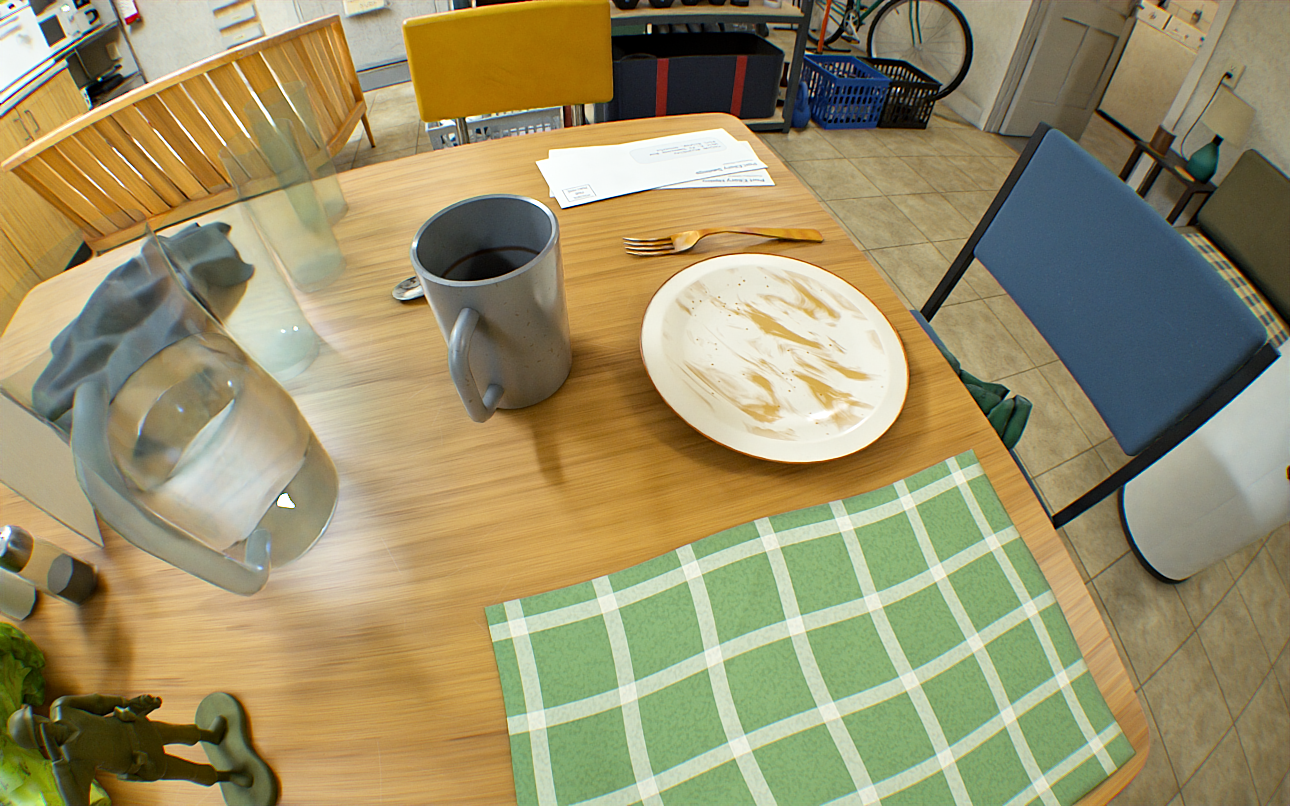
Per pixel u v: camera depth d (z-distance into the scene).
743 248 0.450
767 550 0.283
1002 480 0.306
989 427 0.333
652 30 3.001
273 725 0.215
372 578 0.272
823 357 0.366
